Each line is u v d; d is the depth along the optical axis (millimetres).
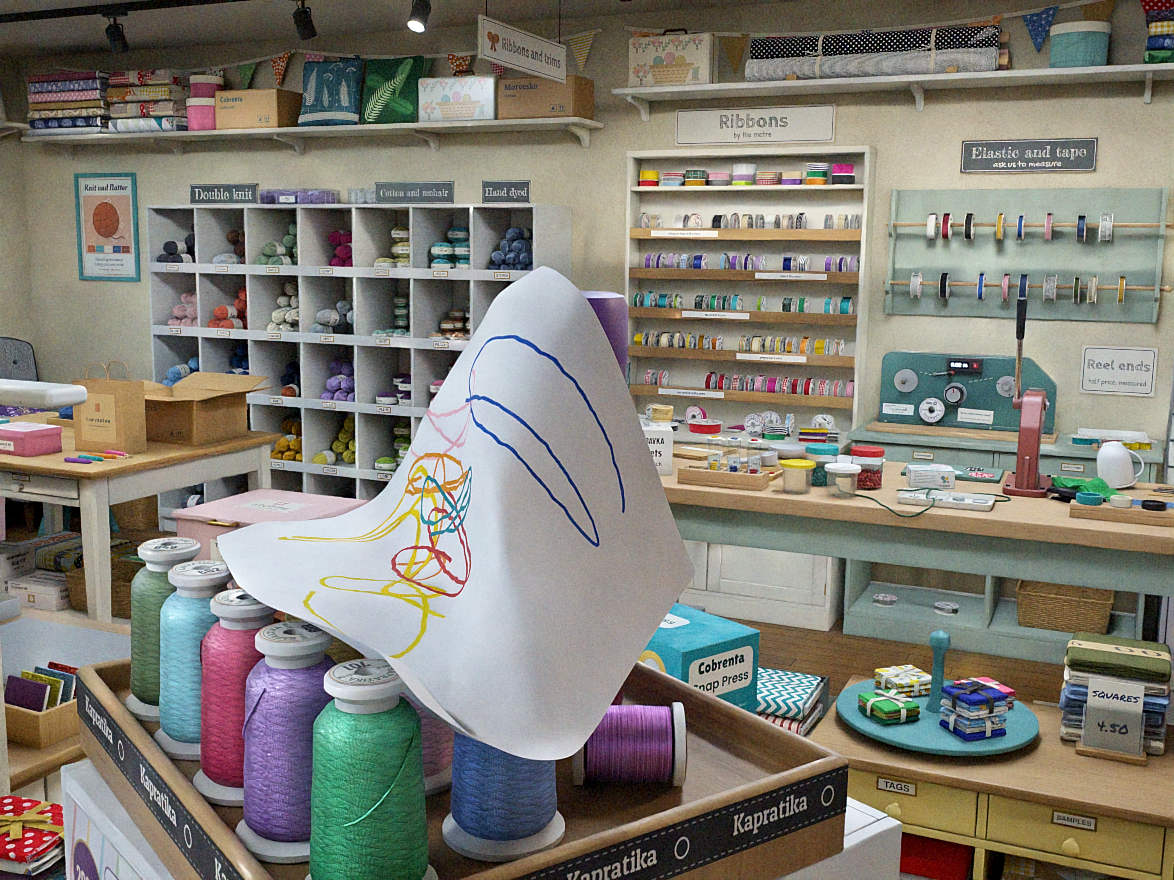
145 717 526
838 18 4842
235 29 5717
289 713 403
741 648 897
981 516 2695
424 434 538
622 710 466
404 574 490
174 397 4575
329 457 5856
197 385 4548
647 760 456
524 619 413
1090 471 4264
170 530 6253
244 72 6045
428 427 535
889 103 4804
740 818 434
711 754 500
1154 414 4556
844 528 2851
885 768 2330
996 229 4573
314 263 5755
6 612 2176
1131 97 4444
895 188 4838
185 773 475
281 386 6085
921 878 2402
